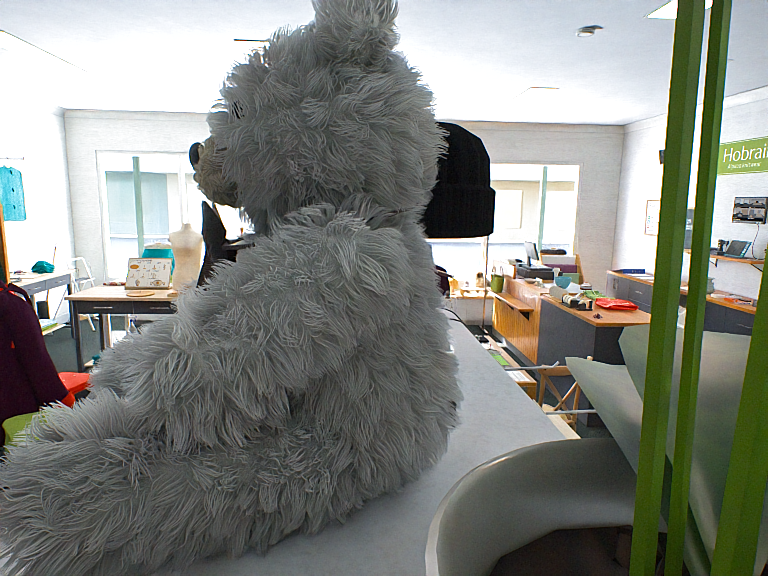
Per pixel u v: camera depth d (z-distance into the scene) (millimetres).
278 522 306
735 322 4954
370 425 307
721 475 138
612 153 7931
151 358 269
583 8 3179
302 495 298
